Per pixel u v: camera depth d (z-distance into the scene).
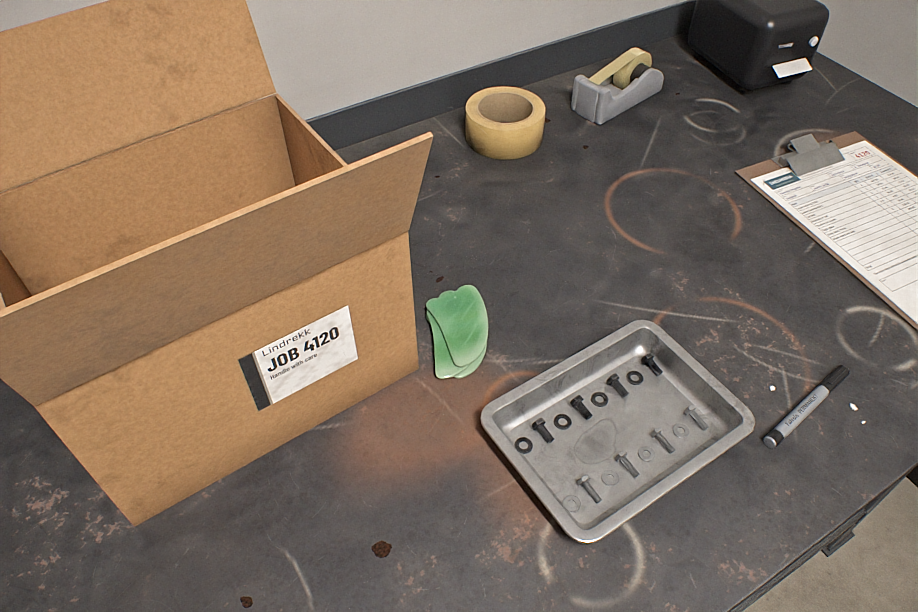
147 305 0.433
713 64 1.095
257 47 0.682
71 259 0.681
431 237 0.851
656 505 0.619
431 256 0.829
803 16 0.981
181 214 0.725
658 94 1.067
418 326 0.757
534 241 0.847
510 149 0.942
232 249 0.436
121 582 0.571
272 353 0.570
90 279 0.375
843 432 0.667
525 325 0.758
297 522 0.608
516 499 0.623
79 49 0.599
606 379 0.705
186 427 0.565
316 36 0.869
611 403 0.686
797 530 0.602
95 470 0.533
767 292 0.791
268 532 0.602
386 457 0.651
